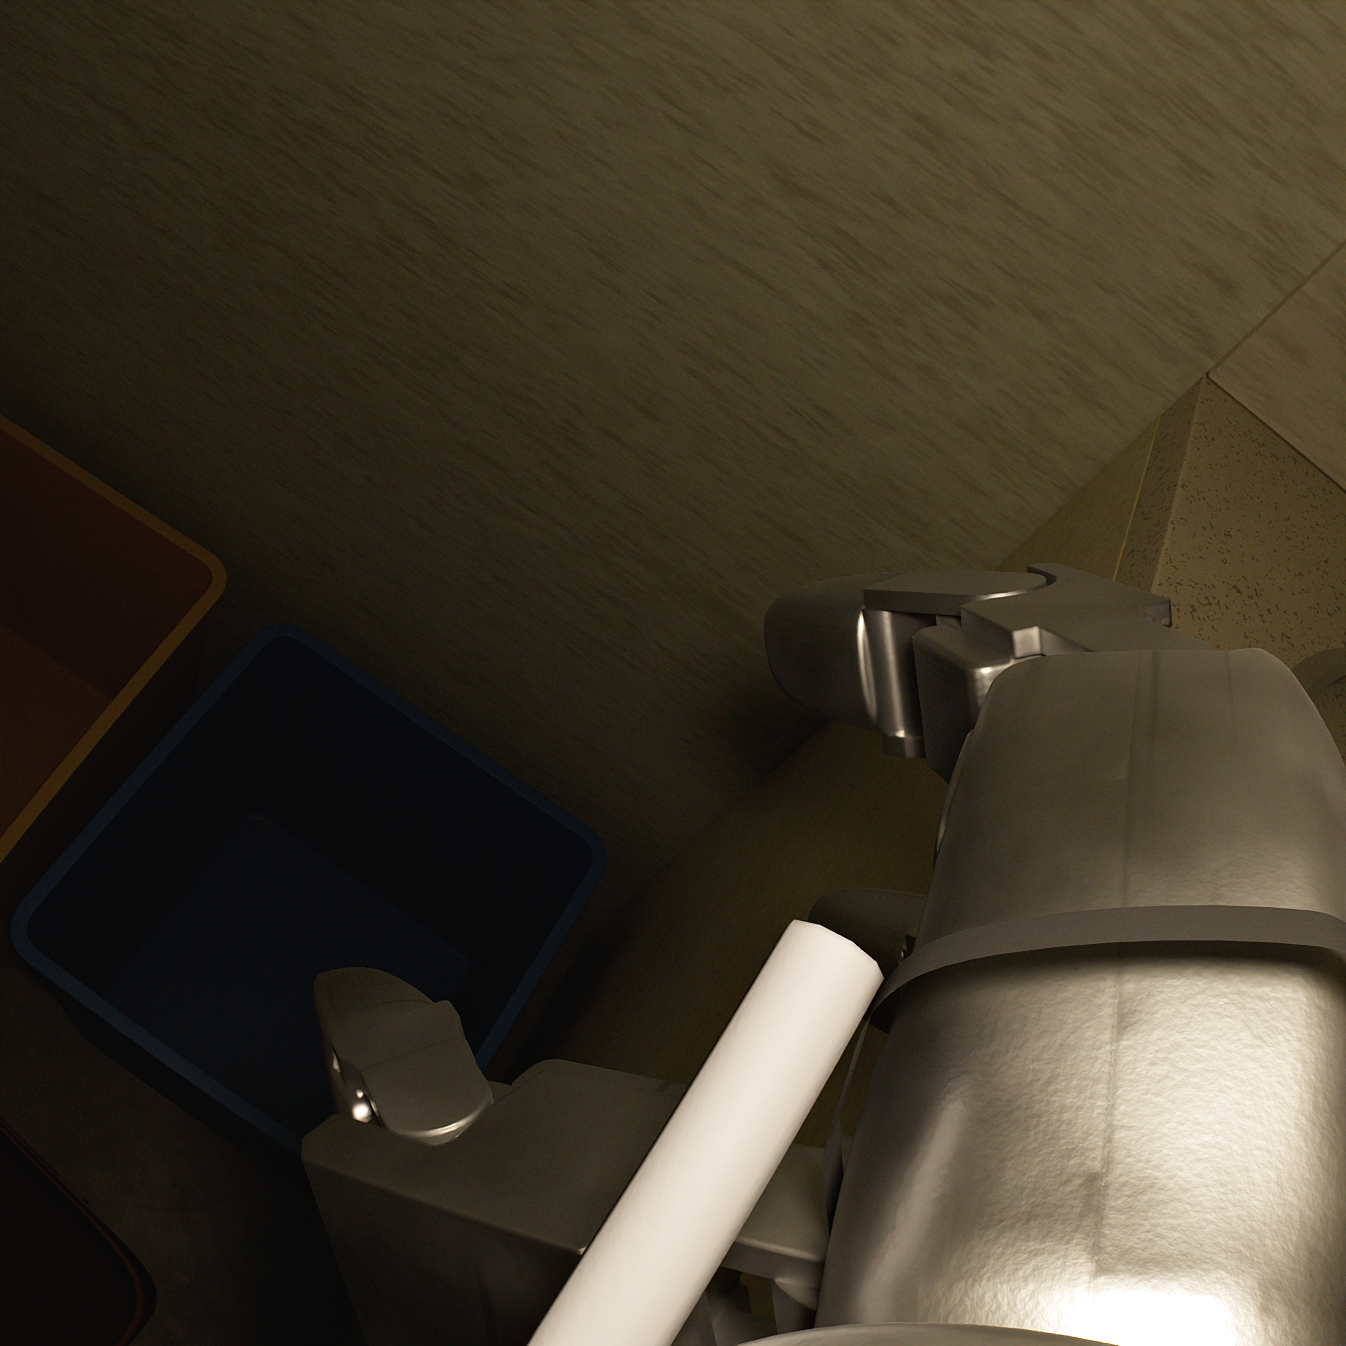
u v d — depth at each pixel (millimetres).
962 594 163
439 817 980
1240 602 399
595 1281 66
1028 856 87
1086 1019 74
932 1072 77
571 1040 838
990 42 416
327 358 715
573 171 542
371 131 576
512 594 799
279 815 1130
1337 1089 66
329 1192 106
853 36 438
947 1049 78
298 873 1129
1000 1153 70
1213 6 369
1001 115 434
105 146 668
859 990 76
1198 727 95
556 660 829
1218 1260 60
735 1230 70
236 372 766
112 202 701
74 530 936
